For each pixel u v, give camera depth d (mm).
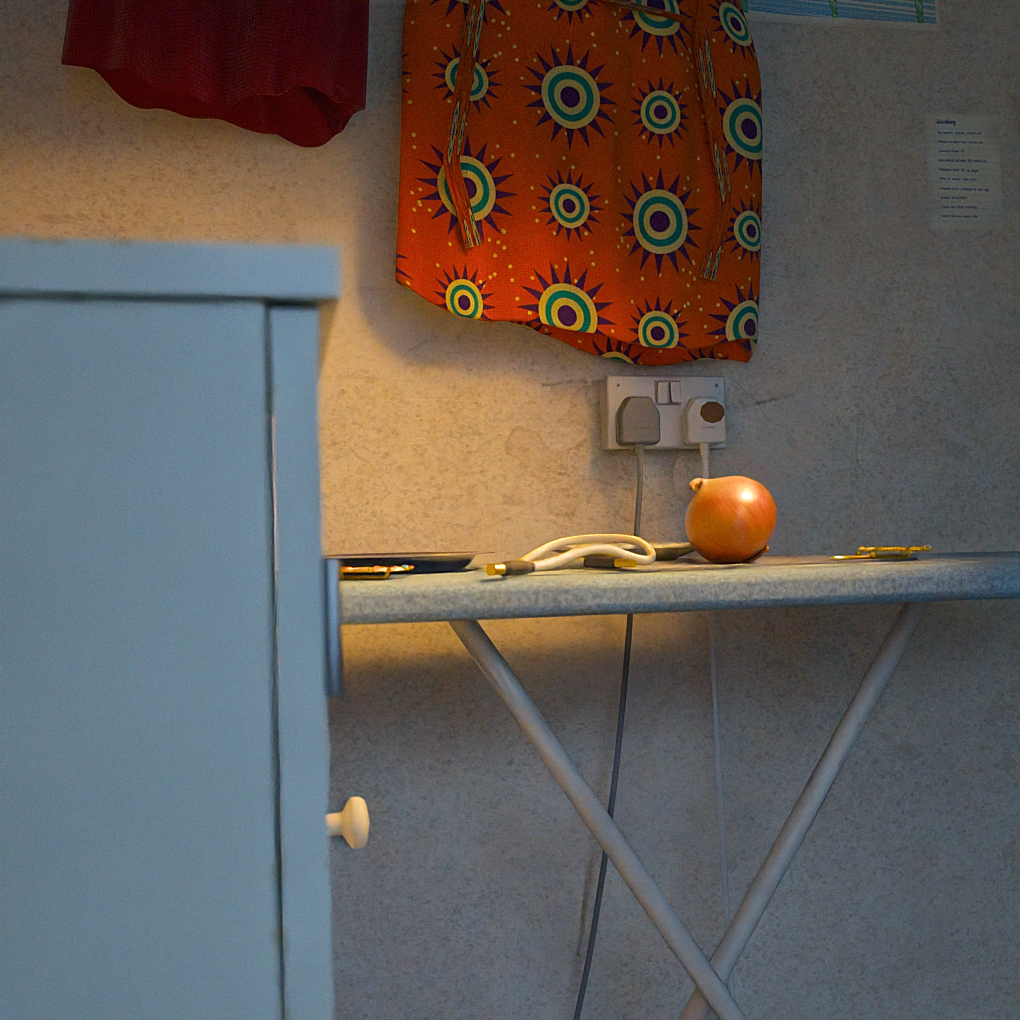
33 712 376
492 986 1246
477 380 1256
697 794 1301
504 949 1250
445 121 1185
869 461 1355
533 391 1269
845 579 855
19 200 1158
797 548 1333
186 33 1089
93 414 382
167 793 385
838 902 1336
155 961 383
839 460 1347
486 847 1248
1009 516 1394
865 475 1354
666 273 1226
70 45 1086
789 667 1328
